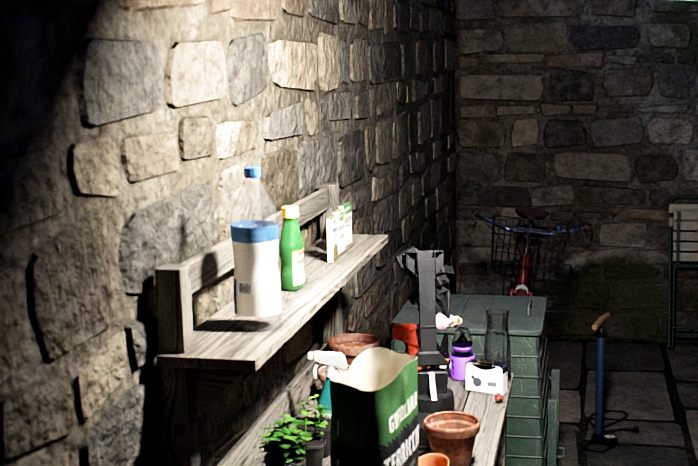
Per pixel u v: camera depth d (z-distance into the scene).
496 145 6.484
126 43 1.825
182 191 2.121
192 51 2.135
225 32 2.360
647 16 6.168
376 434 1.910
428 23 5.323
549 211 6.494
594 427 5.046
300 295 2.381
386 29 4.243
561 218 6.474
